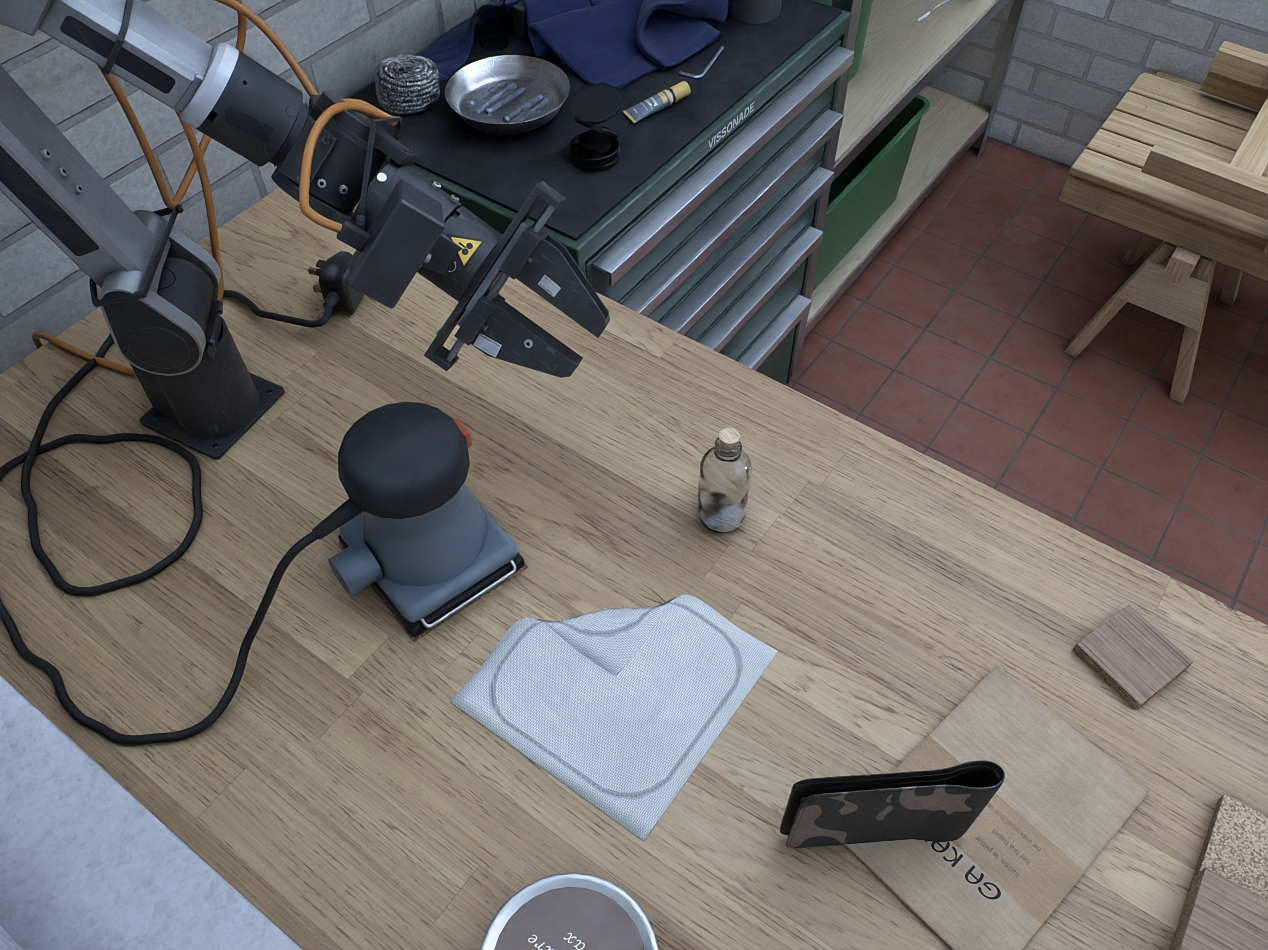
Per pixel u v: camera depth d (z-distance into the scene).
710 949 0.623
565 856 0.658
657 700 0.724
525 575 0.789
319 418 0.888
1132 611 0.759
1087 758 0.694
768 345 1.711
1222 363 2.147
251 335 0.952
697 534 0.813
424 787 0.686
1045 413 2.060
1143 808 0.676
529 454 0.863
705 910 0.637
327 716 0.717
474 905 0.639
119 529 0.816
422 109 1.238
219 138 0.659
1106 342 2.185
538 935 0.585
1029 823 0.666
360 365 0.928
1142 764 0.695
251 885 0.646
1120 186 1.831
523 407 0.896
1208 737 0.707
